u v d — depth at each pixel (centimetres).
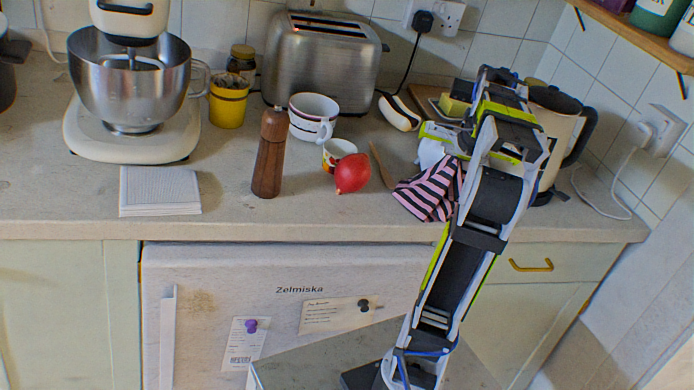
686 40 97.0
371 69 123.0
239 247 93.4
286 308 100.6
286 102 122.6
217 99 108.9
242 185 98.9
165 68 95.9
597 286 134.5
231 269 91.0
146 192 88.9
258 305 98.3
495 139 54.9
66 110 101.0
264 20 131.2
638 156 123.1
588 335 136.9
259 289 95.7
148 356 100.1
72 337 101.6
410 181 110.1
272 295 97.5
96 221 83.4
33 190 85.8
